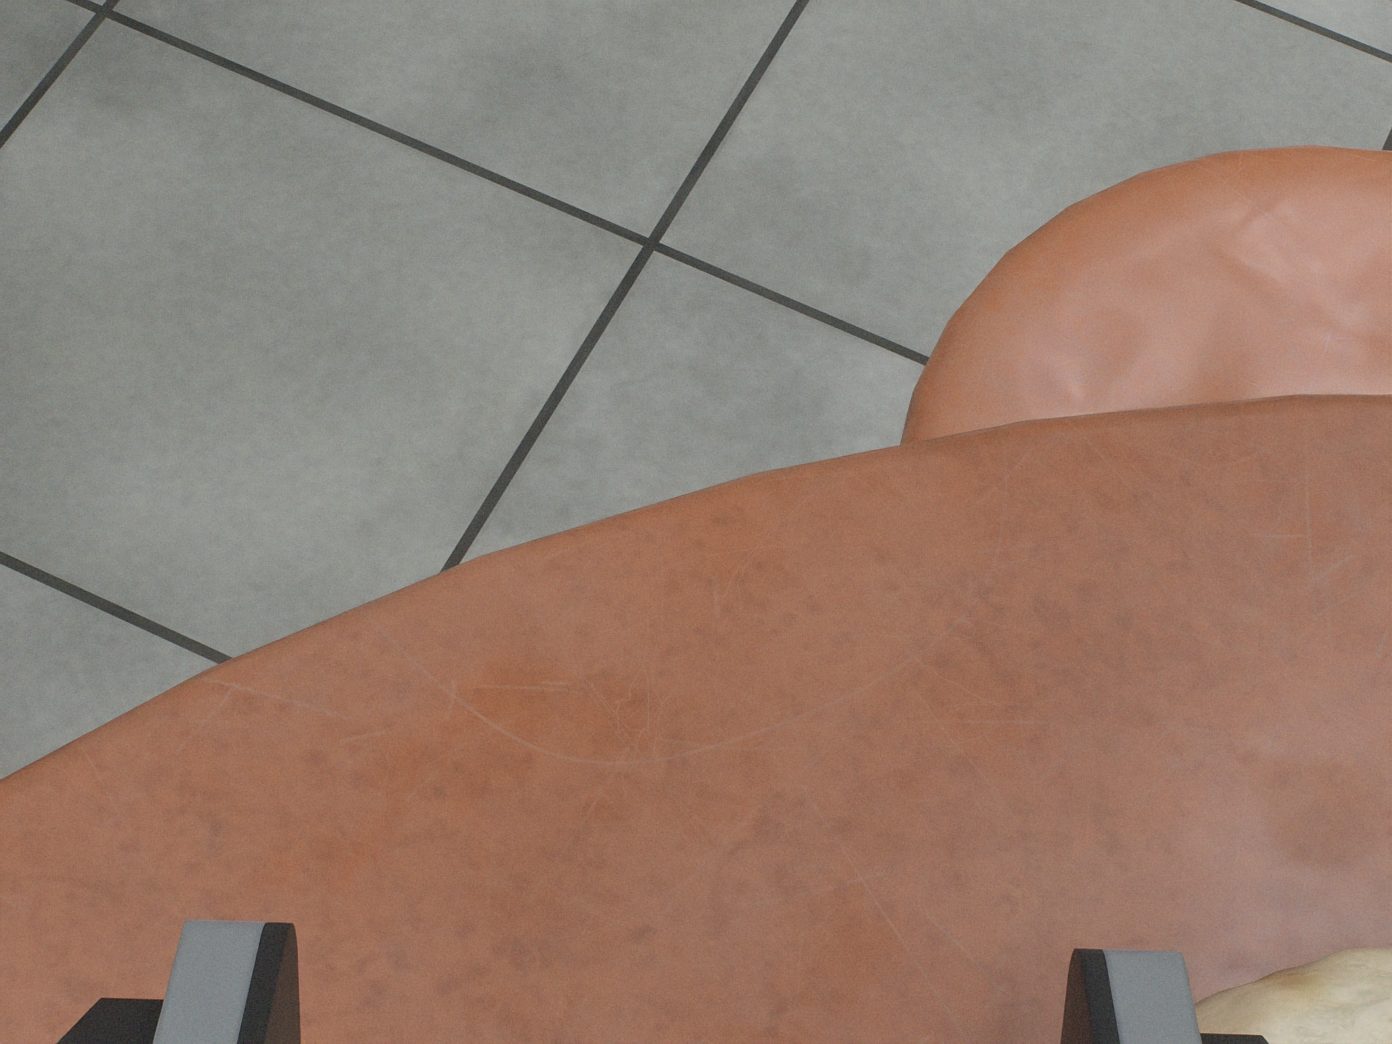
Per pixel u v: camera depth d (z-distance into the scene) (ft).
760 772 1.678
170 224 4.957
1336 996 1.397
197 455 4.721
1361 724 1.731
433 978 1.593
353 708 1.675
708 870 1.642
